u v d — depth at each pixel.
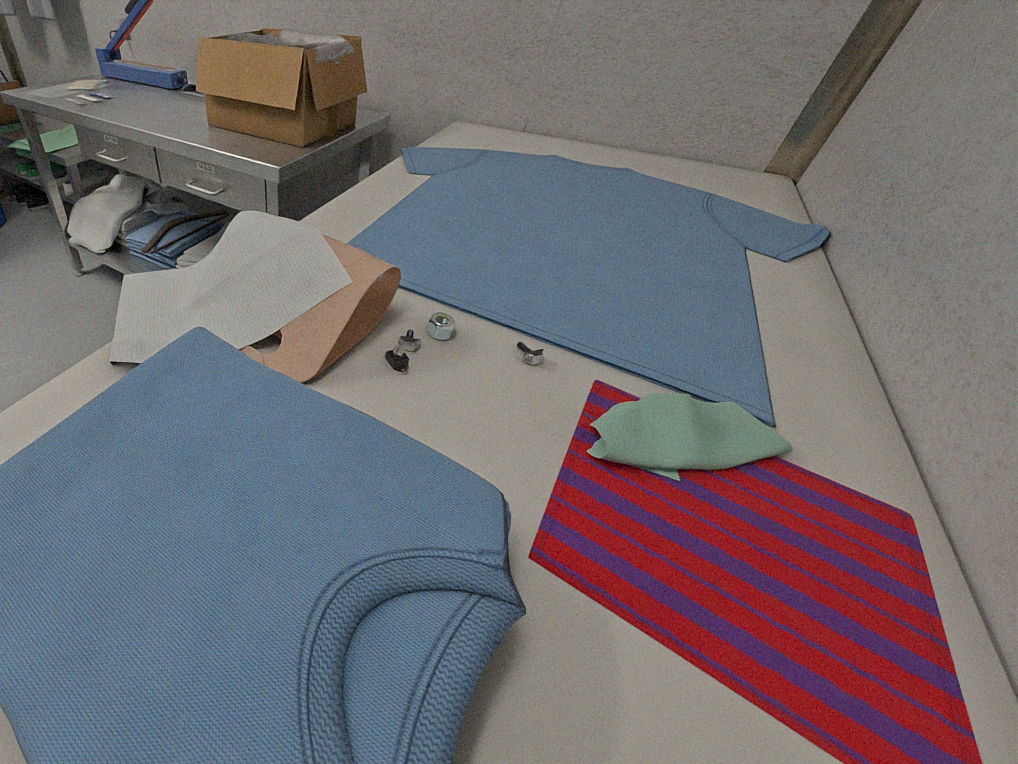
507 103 1.230
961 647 0.300
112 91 1.630
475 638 0.261
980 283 0.430
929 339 0.460
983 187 0.473
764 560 0.343
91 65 2.232
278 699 0.235
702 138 1.030
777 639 0.303
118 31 1.694
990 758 0.258
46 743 0.217
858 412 0.457
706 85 0.985
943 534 0.359
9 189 2.731
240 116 1.193
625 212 0.817
